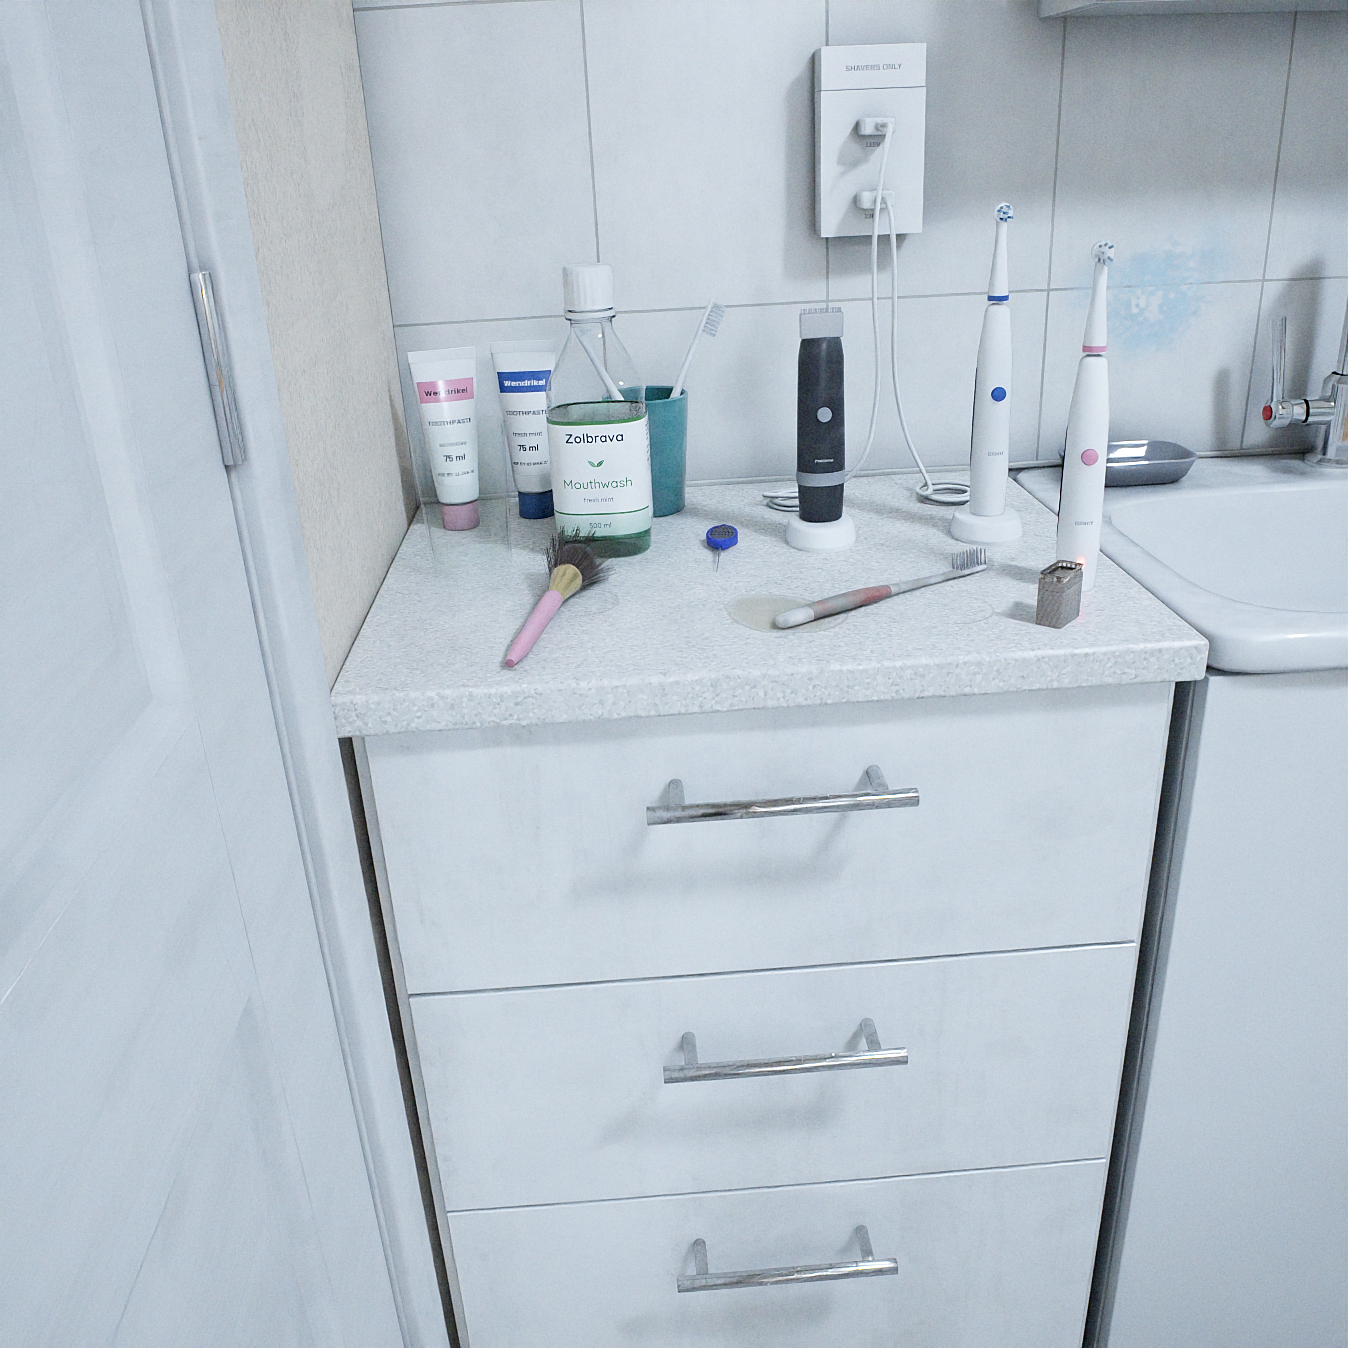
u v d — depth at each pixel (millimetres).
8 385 392
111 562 481
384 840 798
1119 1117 982
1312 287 1109
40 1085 375
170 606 515
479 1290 969
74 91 444
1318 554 1084
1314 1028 908
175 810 504
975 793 809
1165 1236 989
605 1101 897
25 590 395
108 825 442
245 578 618
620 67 1005
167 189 537
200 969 519
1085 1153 946
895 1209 958
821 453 938
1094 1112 929
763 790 799
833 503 956
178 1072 486
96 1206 406
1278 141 1056
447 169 1030
